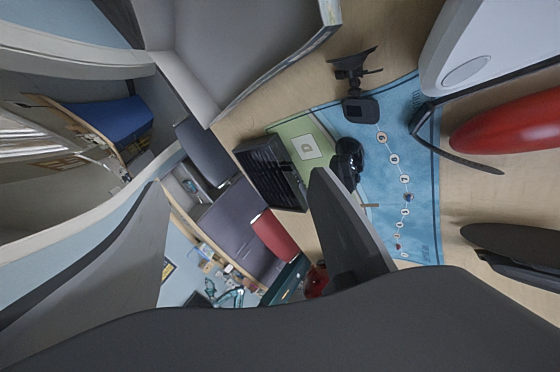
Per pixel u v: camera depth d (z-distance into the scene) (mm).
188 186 1526
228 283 2032
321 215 74
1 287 1094
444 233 334
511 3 95
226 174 865
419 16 185
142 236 55
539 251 245
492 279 363
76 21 1371
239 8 265
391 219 401
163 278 1539
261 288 1827
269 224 959
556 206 246
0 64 1247
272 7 239
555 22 96
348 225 53
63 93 1979
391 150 293
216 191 1819
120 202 1355
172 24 358
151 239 62
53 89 1920
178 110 2044
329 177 75
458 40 102
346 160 274
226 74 394
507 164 229
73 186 3448
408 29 190
